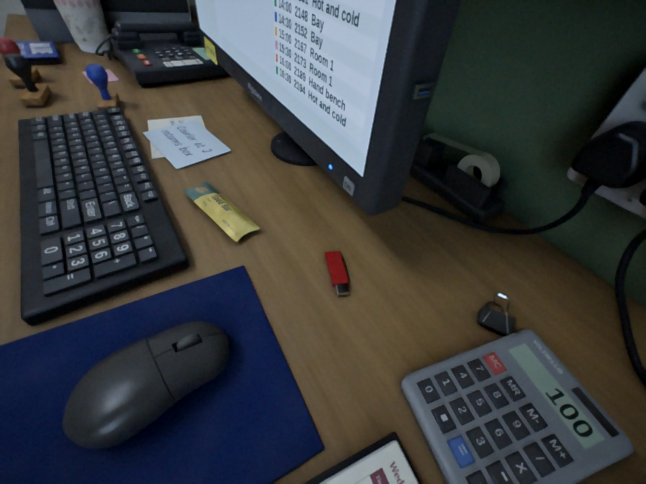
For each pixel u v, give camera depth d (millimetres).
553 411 253
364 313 321
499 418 247
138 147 470
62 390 245
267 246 374
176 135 529
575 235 399
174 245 339
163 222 362
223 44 488
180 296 312
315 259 366
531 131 406
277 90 372
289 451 229
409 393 258
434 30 196
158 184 437
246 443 230
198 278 332
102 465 216
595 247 385
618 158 284
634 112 294
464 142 494
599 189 332
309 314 314
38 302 279
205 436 231
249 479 216
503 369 272
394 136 238
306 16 277
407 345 301
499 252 404
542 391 263
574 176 347
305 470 225
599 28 326
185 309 302
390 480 213
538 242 425
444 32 202
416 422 254
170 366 229
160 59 680
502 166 453
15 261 327
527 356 283
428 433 239
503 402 253
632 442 261
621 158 282
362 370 279
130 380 218
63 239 331
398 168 265
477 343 309
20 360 258
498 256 398
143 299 305
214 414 242
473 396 255
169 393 223
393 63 209
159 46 740
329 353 288
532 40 376
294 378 269
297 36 299
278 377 266
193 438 230
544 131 394
